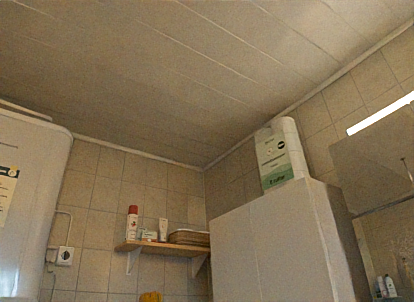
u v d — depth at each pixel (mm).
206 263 1727
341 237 947
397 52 1080
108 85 1328
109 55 1182
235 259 1179
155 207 1711
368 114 1126
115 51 1165
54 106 1439
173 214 1759
